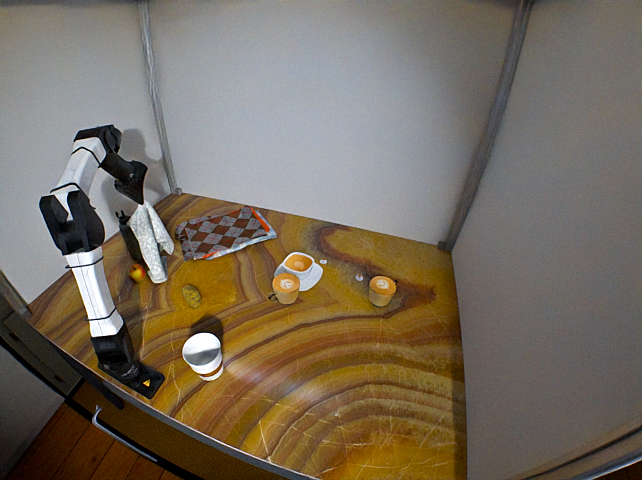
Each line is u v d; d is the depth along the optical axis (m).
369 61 0.803
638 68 0.230
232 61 0.917
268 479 1.017
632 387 0.196
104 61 0.794
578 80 0.369
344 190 1.106
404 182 1.011
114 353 0.535
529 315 0.446
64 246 0.452
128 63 0.895
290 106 0.966
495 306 0.597
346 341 0.743
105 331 0.518
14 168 0.607
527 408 0.368
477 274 0.758
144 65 0.971
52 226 0.428
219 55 0.914
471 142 0.851
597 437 0.216
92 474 0.902
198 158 1.219
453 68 0.739
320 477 0.472
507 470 0.352
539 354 0.384
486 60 0.693
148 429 1.119
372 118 0.910
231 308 0.809
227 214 1.158
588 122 0.344
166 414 0.543
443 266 1.016
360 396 0.618
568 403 0.284
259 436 0.531
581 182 0.357
